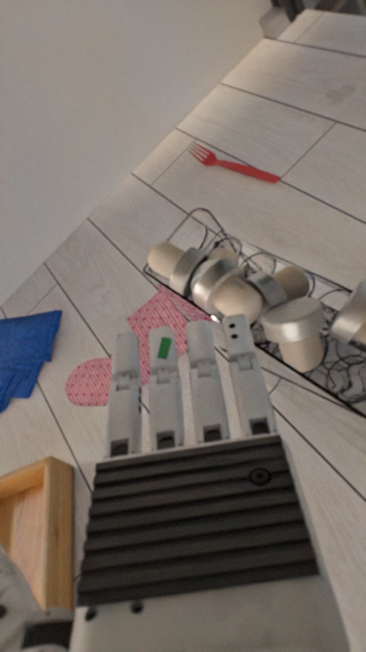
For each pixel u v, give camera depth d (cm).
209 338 26.1
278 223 73.1
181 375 68.6
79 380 78.1
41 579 57.7
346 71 81.9
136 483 18.6
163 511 17.3
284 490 17.2
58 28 81.4
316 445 54.1
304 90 85.1
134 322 78.1
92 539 16.8
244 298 40.6
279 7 96.7
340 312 37.4
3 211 92.3
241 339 25.6
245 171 81.7
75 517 66.1
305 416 56.3
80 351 82.1
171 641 13.7
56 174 93.6
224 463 18.5
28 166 90.4
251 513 16.6
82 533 64.3
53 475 65.5
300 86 86.2
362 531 47.7
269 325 38.4
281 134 82.6
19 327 89.0
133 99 93.5
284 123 83.6
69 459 71.7
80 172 95.7
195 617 14.2
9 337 89.0
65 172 94.3
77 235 100.0
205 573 14.9
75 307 88.7
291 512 16.2
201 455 19.2
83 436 72.5
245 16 95.9
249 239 74.5
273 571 14.7
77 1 80.7
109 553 16.2
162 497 17.6
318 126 78.8
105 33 85.2
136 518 17.0
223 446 19.2
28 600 16.4
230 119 92.2
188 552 15.6
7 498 72.8
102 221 97.8
